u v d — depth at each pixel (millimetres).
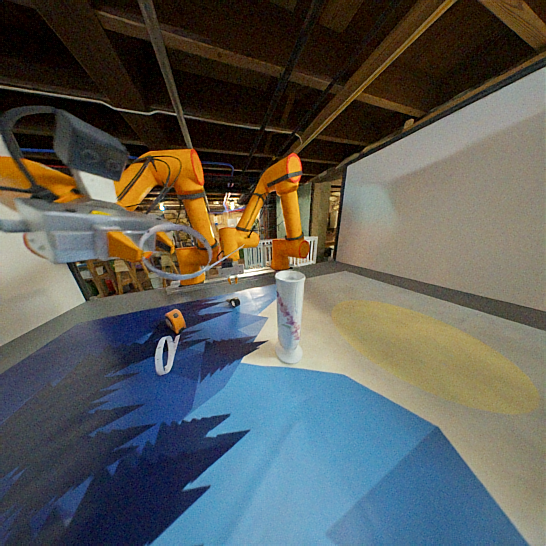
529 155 420
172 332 441
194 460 189
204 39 601
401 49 638
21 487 177
